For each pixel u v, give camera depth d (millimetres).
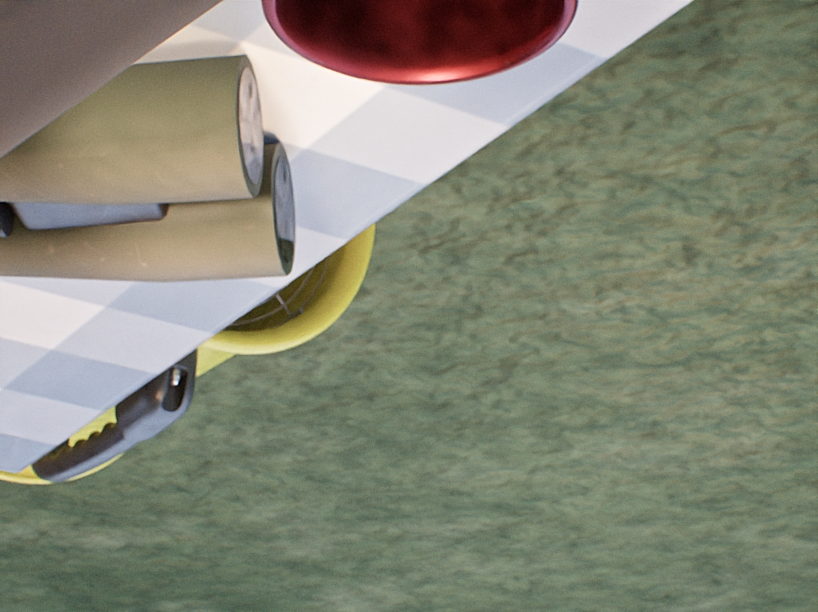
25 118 55
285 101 825
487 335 3006
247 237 828
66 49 58
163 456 3454
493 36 647
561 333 2999
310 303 2026
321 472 3518
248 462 3477
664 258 2778
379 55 651
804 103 2407
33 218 828
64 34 58
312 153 863
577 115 2437
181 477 3544
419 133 848
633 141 2492
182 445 3407
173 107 767
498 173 2567
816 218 2670
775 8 2226
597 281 2843
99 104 771
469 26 652
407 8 658
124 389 1093
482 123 840
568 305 2913
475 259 2783
